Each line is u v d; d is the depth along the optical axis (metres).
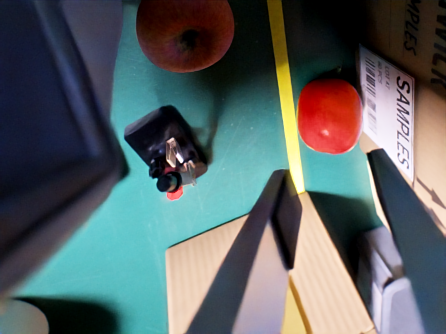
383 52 0.259
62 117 0.055
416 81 0.231
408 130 0.253
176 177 0.222
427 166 0.250
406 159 0.268
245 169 0.327
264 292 0.087
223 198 0.333
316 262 0.306
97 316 0.340
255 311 0.080
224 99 0.285
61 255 0.297
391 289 0.372
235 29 0.261
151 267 0.339
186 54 0.198
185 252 0.327
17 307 0.296
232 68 0.275
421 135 0.245
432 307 0.061
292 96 0.308
